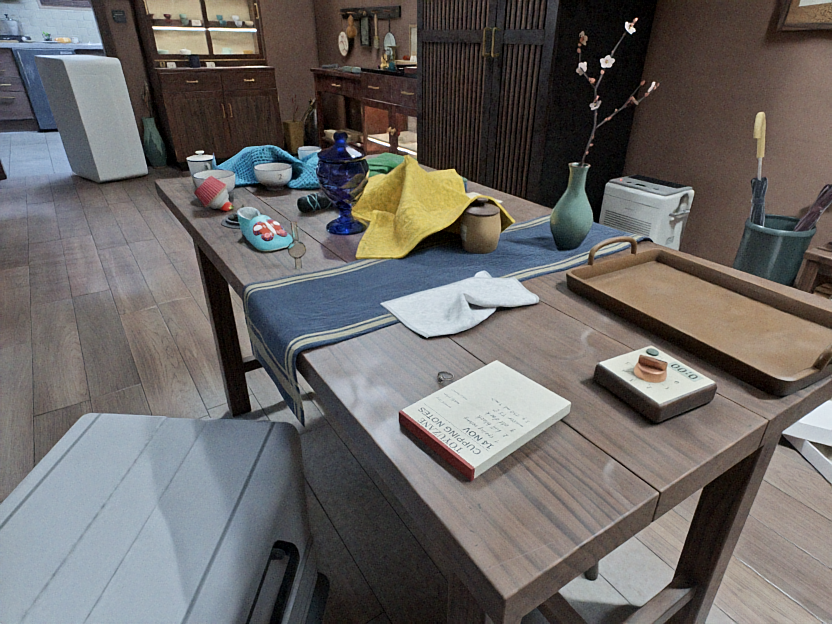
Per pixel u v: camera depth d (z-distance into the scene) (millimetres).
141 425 919
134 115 4559
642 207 2281
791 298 742
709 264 913
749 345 667
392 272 878
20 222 3352
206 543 726
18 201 3747
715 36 2158
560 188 2444
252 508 775
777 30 1967
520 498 454
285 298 790
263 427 912
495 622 396
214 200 1151
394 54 3669
